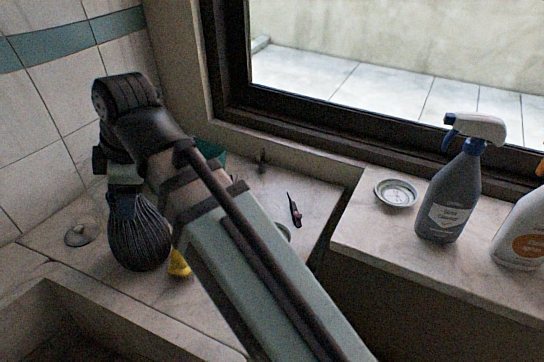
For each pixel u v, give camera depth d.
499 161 0.802
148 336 0.633
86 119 0.809
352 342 0.384
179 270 0.665
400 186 0.798
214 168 0.429
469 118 0.534
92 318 0.722
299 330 0.367
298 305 0.353
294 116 0.981
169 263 0.678
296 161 0.949
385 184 0.800
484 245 0.690
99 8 0.761
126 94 0.442
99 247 0.745
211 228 0.386
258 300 0.369
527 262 0.629
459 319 1.047
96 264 0.712
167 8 0.836
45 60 0.695
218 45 0.877
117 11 0.802
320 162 0.915
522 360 1.035
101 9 0.765
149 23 0.885
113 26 0.802
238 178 0.934
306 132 0.920
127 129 0.430
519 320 0.597
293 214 0.817
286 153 0.947
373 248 0.672
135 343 0.696
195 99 0.973
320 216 0.837
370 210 0.751
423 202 0.668
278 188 0.909
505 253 0.633
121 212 0.581
